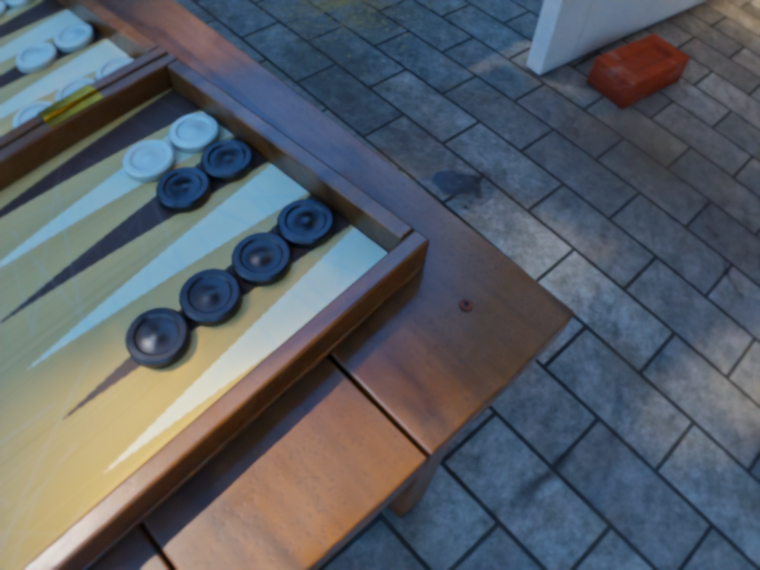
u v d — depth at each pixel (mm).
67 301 296
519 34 1243
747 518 680
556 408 757
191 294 297
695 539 665
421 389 289
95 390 270
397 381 290
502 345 305
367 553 642
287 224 326
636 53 1137
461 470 704
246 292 306
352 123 1040
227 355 285
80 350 281
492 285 326
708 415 761
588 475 707
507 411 751
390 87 1105
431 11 1271
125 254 315
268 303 303
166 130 372
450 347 303
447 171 985
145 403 268
